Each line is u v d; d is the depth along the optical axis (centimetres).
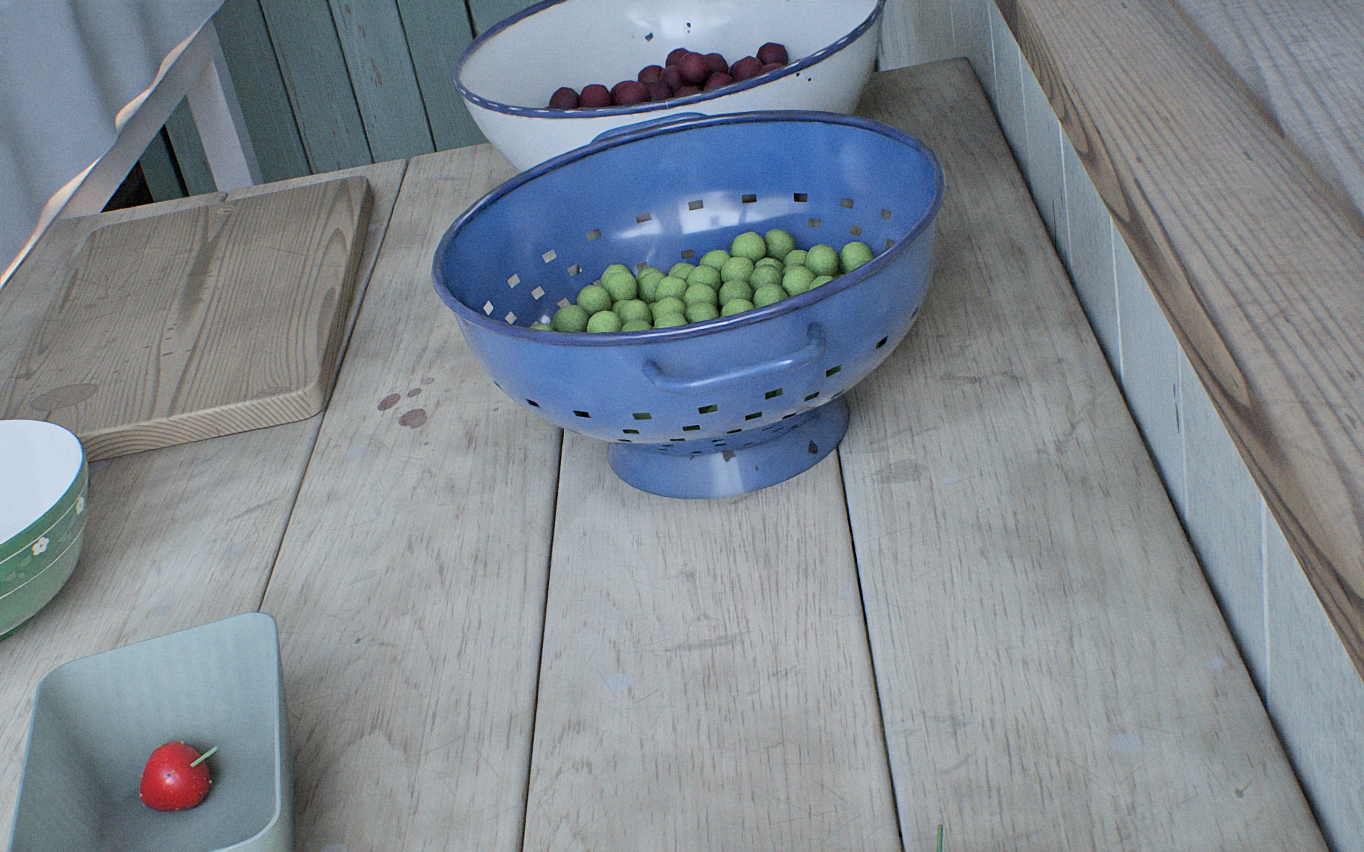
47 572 81.5
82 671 70.6
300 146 250.5
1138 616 70.2
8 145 136.0
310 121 248.7
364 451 93.6
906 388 88.8
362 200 120.5
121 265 118.2
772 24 120.6
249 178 200.4
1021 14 65.6
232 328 106.0
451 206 121.3
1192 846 59.3
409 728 72.7
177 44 176.9
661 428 76.6
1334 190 46.6
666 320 85.0
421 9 241.0
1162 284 47.5
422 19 241.7
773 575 77.2
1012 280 96.7
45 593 82.3
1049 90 61.8
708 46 122.5
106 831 69.2
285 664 78.2
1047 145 99.4
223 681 71.7
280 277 111.4
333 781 70.6
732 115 92.4
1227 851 58.9
